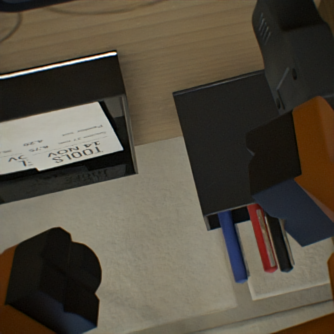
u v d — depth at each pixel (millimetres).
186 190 629
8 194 629
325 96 265
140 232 619
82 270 149
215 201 490
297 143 114
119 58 437
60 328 146
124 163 636
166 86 500
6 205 626
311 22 278
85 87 434
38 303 139
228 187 492
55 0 220
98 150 565
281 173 113
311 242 123
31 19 365
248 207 503
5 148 525
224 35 440
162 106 539
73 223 621
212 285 607
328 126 116
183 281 608
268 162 116
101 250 615
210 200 491
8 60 404
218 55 468
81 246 153
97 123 507
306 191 109
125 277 608
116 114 532
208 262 612
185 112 509
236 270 522
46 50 403
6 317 138
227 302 603
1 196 628
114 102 507
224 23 423
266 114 502
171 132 607
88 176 633
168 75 482
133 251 615
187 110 509
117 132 573
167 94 516
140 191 629
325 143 111
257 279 610
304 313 601
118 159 637
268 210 117
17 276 142
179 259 613
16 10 219
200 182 495
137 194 628
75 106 464
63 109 464
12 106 436
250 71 510
